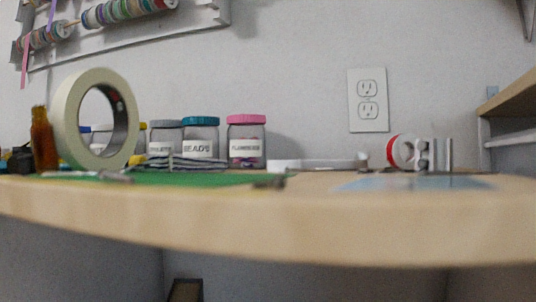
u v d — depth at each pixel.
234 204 0.178
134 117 0.423
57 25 0.842
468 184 0.207
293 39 0.690
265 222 0.172
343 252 0.157
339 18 0.656
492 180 0.233
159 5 0.727
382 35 0.625
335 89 0.658
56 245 0.515
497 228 0.131
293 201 0.168
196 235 0.185
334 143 0.657
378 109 0.624
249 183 0.278
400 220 0.148
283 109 0.694
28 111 1.004
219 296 0.723
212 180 0.289
